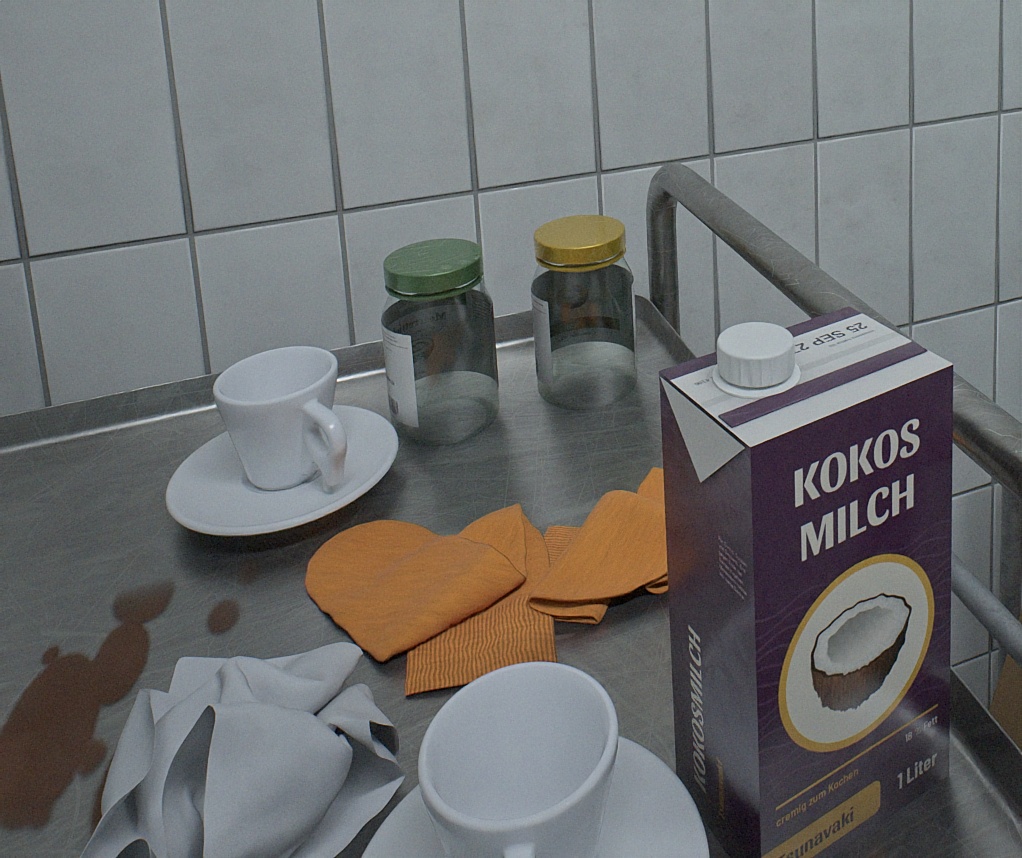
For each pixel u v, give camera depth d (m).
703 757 0.409
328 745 0.394
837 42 0.957
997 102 1.039
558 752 0.391
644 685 0.483
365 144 0.807
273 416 0.594
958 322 1.062
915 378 0.391
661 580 0.540
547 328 0.711
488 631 0.514
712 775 0.404
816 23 0.946
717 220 0.682
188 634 0.522
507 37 0.837
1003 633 0.769
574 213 0.882
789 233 0.968
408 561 0.555
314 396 0.607
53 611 0.541
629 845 0.389
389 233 0.824
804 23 0.941
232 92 0.764
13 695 0.487
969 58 1.018
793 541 0.366
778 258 0.605
